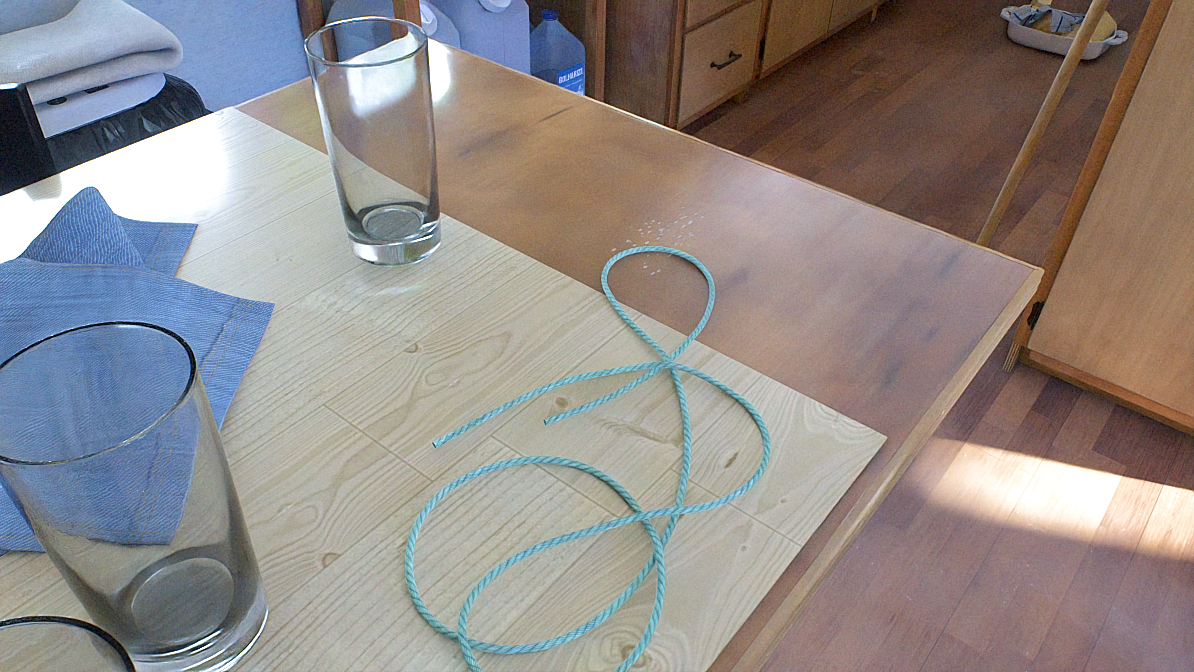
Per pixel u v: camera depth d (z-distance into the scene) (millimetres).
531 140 764
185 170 711
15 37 1577
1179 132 1466
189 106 1693
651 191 705
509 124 785
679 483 477
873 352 565
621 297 602
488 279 610
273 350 551
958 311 598
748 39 2649
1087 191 1614
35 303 548
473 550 443
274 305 583
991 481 1689
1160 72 1441
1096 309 1699
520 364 546
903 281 622
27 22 1708
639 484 476
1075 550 1572
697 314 590
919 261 640
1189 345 1624
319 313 579
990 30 3363
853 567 1537
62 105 1489
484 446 495
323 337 562
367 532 450
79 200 590
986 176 2545
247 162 722
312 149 740
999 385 1889
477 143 758
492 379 536
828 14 3007
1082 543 1584
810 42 2989
